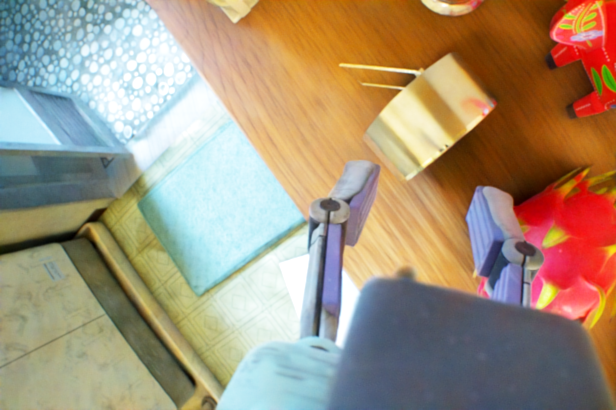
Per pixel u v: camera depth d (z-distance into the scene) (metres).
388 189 0.265
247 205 1.121
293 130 0.269
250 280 1.180
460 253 0.264
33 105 0.912
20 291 0.865
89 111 1.145
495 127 0.244
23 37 1.185
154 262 1.236
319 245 0.085
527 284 0.080
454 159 0.253
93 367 0.933
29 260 0.940
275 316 1.187
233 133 1.089
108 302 1.119
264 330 1.204
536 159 0.243
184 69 1.096
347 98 0.258
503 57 0.234
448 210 0.260
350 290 1.111
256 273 1.171
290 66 0.261
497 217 0.104
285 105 0.267
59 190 0.994
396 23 0.243
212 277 1.188
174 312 1.257
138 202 1.205
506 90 0.238
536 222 0.193
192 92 1.097
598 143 0.232
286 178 0.277
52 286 0.964
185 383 1.194
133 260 1.251
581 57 0.192
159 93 1.125
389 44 0.246
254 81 0.268
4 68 1.222
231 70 0.269
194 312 1.242
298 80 0.262
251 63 0.265
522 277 0.082
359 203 0.104
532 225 0.193
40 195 0.920
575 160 0.237
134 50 1.114
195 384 1.258
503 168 0.248
